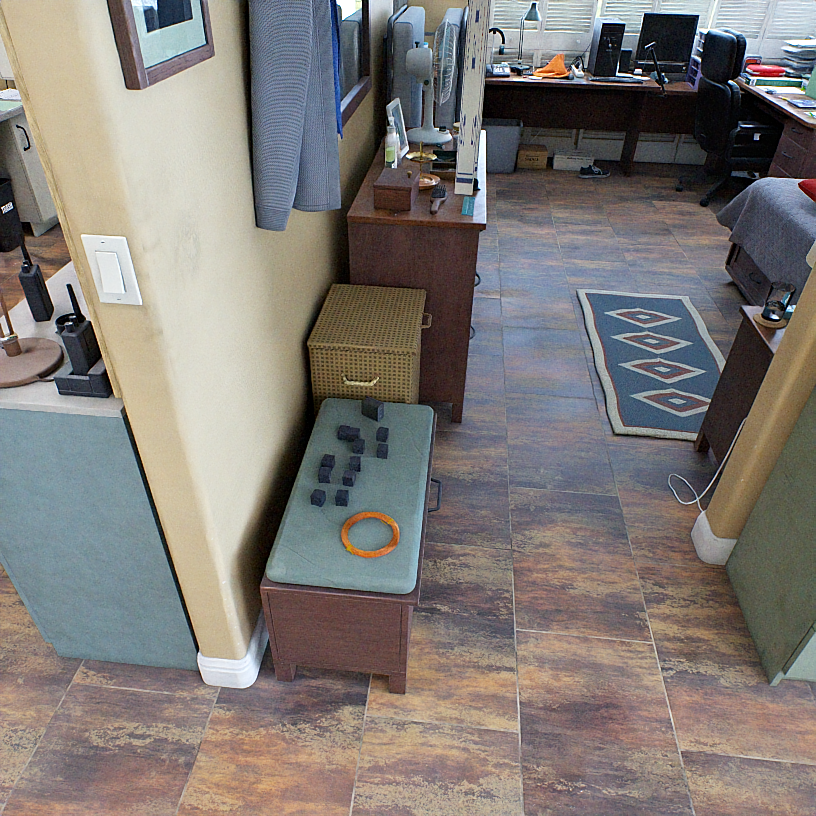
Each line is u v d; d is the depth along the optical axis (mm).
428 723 1631
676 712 1667
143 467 1300
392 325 2020
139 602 1562
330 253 2349
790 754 1587
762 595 1805
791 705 1688
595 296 3544
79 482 1321
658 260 3978
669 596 1959
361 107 2776
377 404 1855
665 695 1704
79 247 972
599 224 4450
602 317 3354
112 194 915
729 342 3192
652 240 4236
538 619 1884
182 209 1080
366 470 1712
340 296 2172
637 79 4780
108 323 1050
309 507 1599
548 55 5245
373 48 2981
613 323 3310
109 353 1092
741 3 4903
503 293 3573
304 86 1306
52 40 800
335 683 1712
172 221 1047
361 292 2198
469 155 2246
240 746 1576
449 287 2263
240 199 1358
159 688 1691
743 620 1895
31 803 1465
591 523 2194
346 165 2531
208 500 1307
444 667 1755
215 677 1674
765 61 5110
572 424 2634
